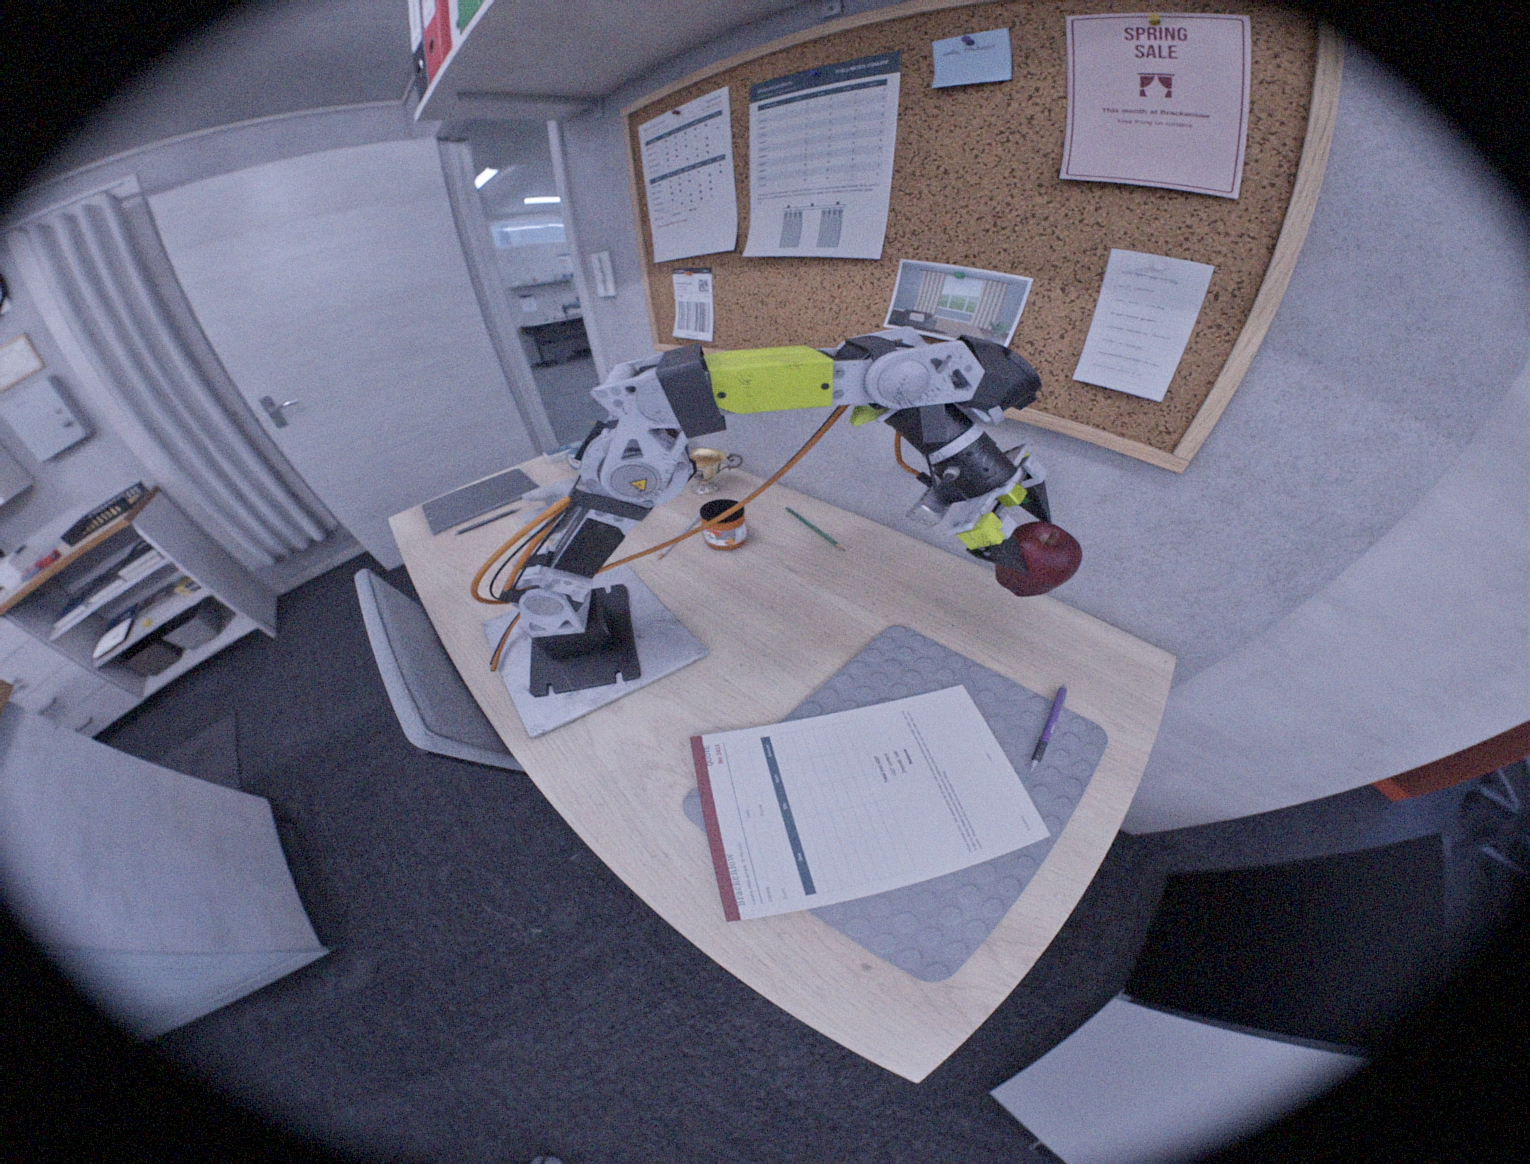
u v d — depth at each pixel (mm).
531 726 390
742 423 759
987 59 144
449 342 1263
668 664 461
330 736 954
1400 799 462
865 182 318
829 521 698
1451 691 156
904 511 641
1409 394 129
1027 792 324
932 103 209
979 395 263
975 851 280
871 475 639
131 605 870
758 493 422
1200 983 268
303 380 971
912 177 288
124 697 715
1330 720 300
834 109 258
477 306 1239
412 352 1192
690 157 395
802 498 759
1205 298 214
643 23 174
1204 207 159
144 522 731
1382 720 237
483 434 1604
